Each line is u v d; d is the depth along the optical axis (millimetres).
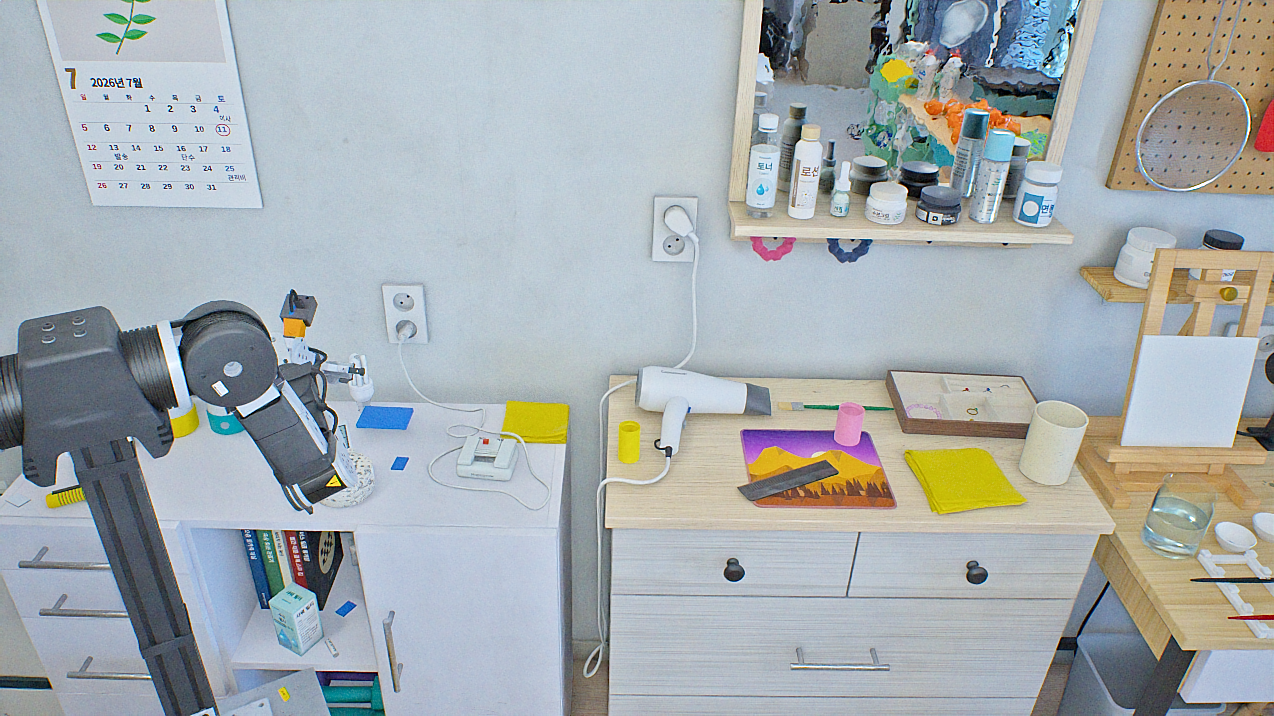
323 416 1228
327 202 1587
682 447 1562
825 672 1600
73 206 1586
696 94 1497
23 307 1687
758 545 1446
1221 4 1409
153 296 1678
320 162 1551
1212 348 1513
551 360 1755
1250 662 1323
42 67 1463
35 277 1656
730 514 1414
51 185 1566
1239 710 1918
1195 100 1461
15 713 1797
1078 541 1449
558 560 1490
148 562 1108
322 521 1448
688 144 1540
